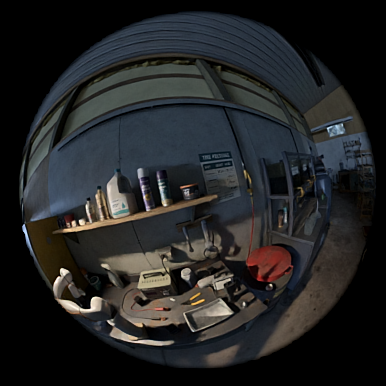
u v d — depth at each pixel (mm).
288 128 1254
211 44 507
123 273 546
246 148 896
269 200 912
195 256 733
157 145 671
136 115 613
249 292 364
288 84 1166
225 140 829
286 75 850
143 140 640
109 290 359
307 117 2302
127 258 576
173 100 701
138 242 616
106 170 557
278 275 401
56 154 300
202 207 756
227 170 820
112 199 439
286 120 1624
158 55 571
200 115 769
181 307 346
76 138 418
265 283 475
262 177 948
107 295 294
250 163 902
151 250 640
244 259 879
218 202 791
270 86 1371
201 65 844
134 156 623
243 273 674
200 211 752
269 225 945
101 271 468
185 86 889
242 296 353
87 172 496
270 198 904
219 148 808
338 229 606
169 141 696
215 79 862
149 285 414
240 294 374
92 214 406
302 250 514
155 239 653
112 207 439
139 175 513
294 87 1165
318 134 2131
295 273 517
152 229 651
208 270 615
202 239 752
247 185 838
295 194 648
